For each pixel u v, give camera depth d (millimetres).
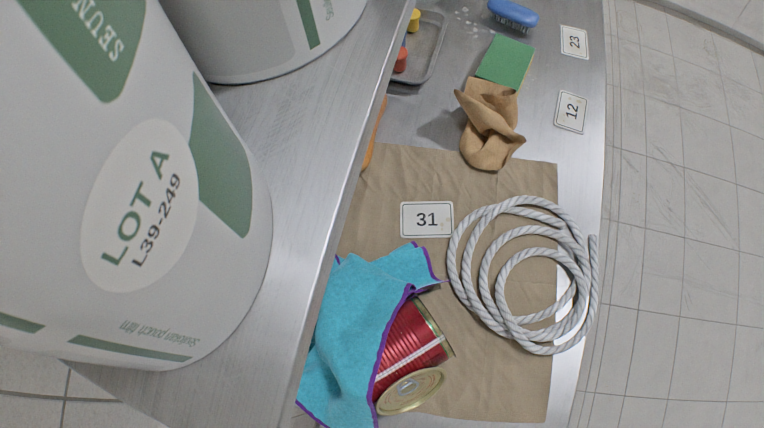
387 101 671
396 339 462
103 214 89
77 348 108
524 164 628
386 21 257
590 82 683
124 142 90
